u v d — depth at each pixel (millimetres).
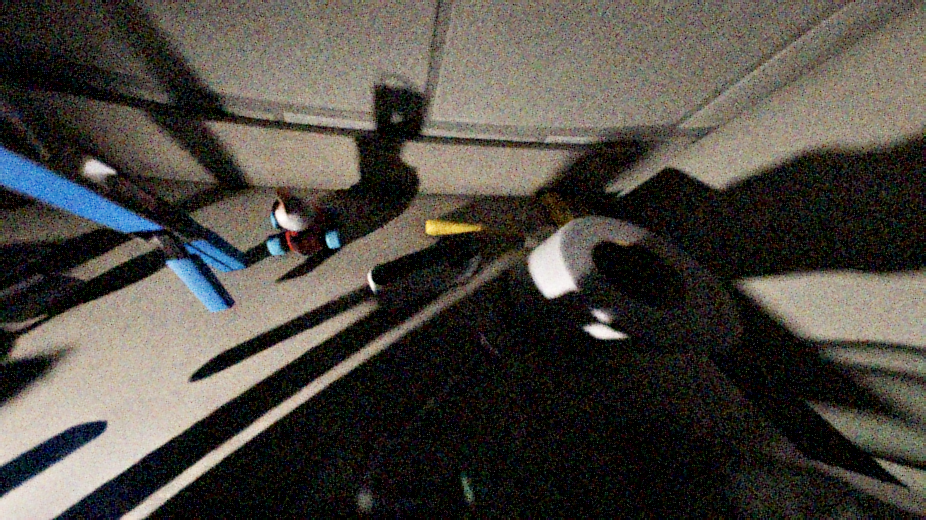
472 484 122
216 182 341
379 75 250
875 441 282
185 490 187
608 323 193
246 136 281
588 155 351
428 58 240
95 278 256
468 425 224
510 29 230
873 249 272
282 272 282
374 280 209
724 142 344
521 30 232
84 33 228
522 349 271
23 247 249
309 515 87
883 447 280
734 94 325
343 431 210
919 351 263
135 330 235
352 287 284
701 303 211
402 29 221
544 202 411
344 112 282
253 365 228
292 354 237
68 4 216
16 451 195
